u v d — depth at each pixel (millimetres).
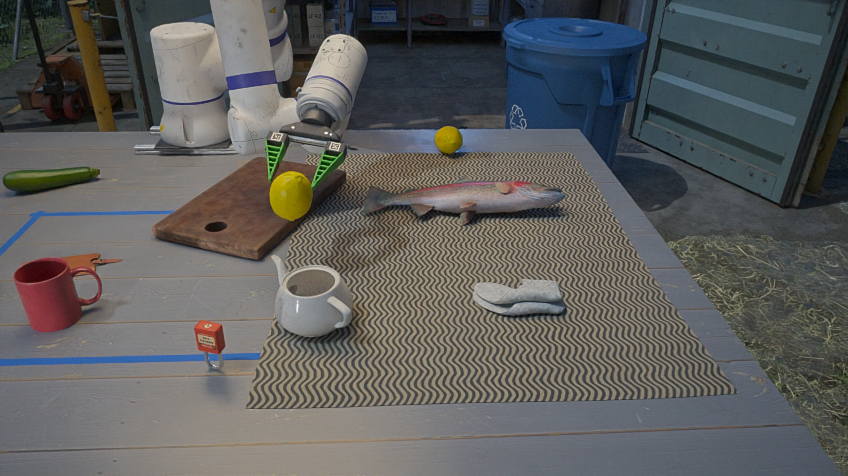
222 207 1379
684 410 922
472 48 6326
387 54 6072
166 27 1623
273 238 1283
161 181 1558
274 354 1013
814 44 3078
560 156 1730
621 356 1022
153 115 3013
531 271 1234
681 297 1168
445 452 850
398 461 836
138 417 894
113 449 845
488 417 905
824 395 2202
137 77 2882
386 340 1047
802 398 2188
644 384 967
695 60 3735
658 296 1168
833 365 2338
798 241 3115
